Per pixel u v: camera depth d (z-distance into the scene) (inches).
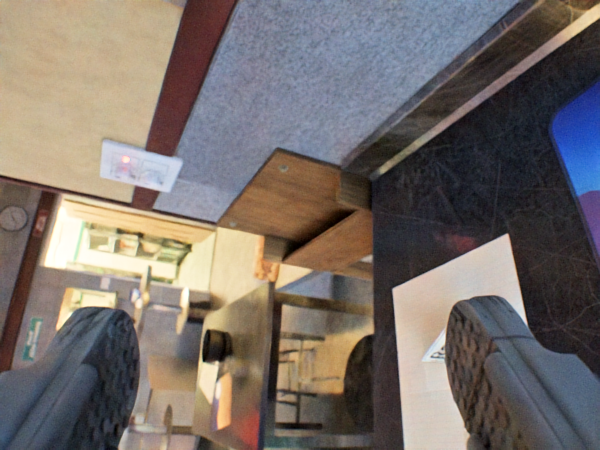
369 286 90.82
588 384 2.70
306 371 108.35
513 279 17.28
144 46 20.50
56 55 21.07
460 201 21.13
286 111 24.65
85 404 2.84
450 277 20.65
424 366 20.91
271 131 26.57
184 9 18.04
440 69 20.90
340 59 20.66
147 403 154.14
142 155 29.04
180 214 39.33
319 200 34.19
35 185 34.64
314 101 23.71
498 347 3.16
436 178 23.19
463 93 21.07
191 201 36.60
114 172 31.28
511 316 3.48
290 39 19.61
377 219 27.72
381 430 22.76
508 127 19.19
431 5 17.43
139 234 288.39
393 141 25.34
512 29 17.13
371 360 54.22
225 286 198.51
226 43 19.97
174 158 29.70
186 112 24.76
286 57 20.69
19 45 20.37
